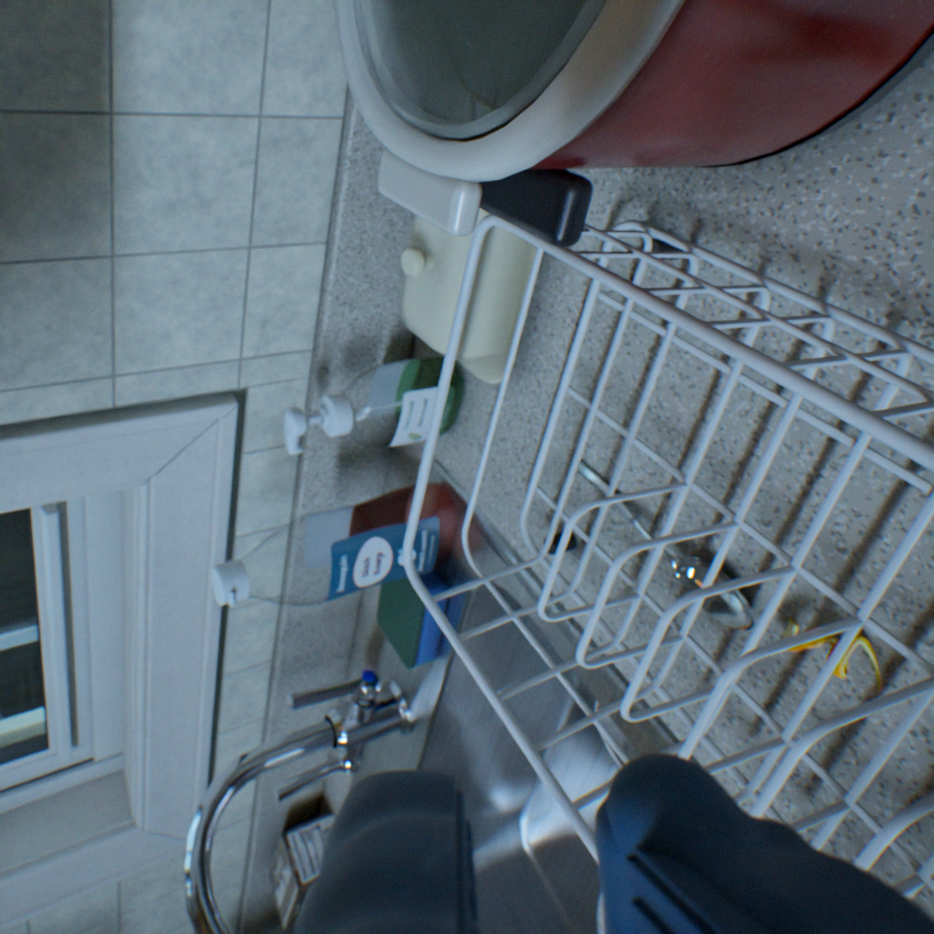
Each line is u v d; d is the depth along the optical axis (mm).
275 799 922
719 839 89
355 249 583
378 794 104
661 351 383
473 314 501
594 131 242
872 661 317
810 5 221
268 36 488
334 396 564
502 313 510
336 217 566
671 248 386
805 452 340
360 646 820
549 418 501
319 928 78
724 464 379
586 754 744
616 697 460
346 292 600
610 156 271
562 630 501
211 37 472
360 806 103
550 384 497
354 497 722
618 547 452
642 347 422
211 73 483
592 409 432
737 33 218
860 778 307
